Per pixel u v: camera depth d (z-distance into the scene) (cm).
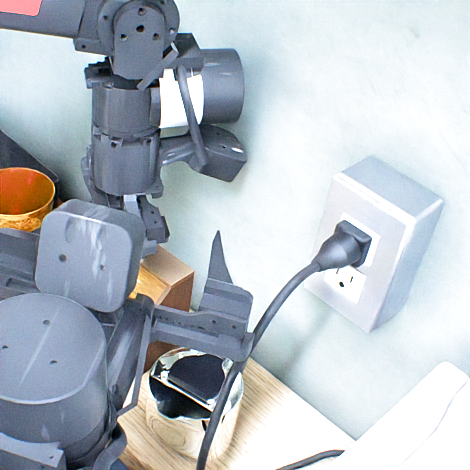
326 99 58.1
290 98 60.7
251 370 77.4
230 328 42.8
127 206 61.5
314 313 69.3
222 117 59.0
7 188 79.5
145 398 72.7
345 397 71.0
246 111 65.0
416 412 50.2
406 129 53.8
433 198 53.4
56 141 90.8
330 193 54.9
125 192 61.8
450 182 52.8
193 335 43.9
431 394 51.7
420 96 51.7
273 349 76.1
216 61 57.3
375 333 64.6
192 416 70.6
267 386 76.0
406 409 50.4
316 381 73.2
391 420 49.5
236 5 60.7
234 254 74.4
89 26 51.4
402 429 48.9
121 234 35.1
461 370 59.0
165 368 65.7
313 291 60.6
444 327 58.6
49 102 88.4
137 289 71.5
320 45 56.3
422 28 49.3
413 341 61.7
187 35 58.3
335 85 56.9
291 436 71.4
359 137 57.3
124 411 40.2
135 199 62.2
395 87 53.0
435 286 57.7
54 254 36.0
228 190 71.1
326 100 58.1
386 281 54.4
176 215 78.8
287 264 69.3
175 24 52.4
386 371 65.5
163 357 66.7
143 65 53.1
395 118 54.1
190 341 43.4
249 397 74.6
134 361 41.1
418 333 60.9
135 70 53.2
